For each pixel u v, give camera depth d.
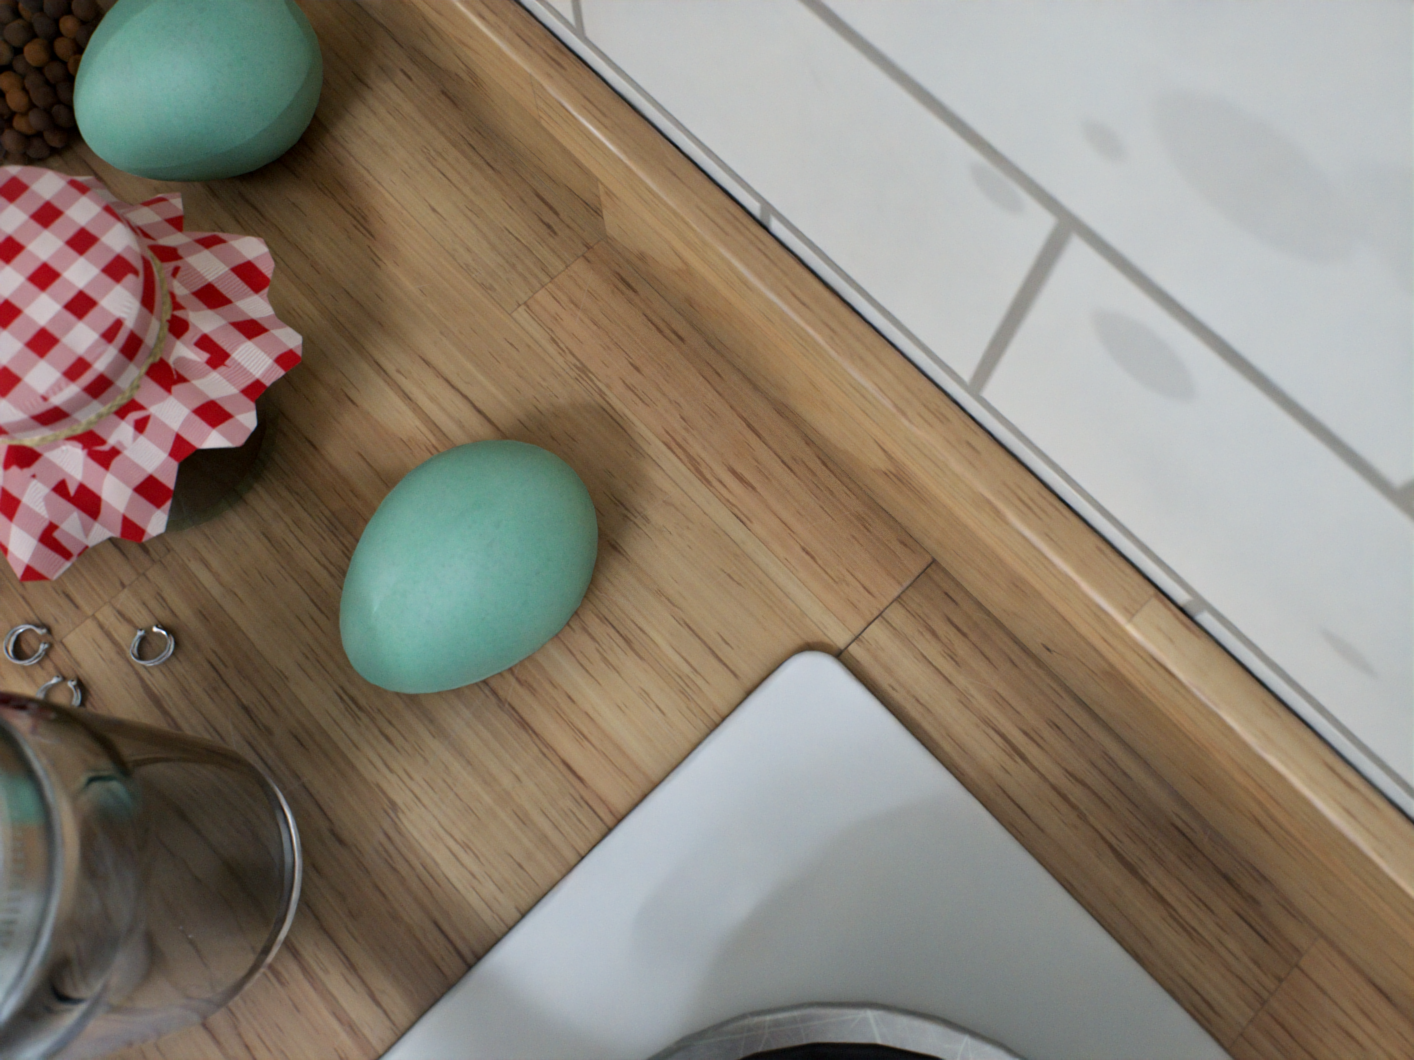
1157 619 0.255
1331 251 0.155
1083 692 0.303
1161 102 0.160
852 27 0.203
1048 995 0.279
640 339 0.341
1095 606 0.258
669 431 0.332
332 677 0.308
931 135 0.207
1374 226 0.147
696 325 0.338
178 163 0.324
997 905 0.285
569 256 0.349
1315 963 0.290
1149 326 0.197
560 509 0.272
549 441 0.331
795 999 0.278
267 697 0.307
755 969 0.280
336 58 0.371
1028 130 0.186
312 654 0.310
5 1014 0.175
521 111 0.325
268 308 0.288
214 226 0.351
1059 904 0.285
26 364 0.239
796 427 0.333
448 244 0.350
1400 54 0.128
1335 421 0.178
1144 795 0.302
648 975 0.279
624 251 0.342
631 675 0.310
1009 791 0.302
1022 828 0.299
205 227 0.351
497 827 0.297
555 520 0.270
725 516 0.324
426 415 0.333
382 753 0.302
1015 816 0.300
